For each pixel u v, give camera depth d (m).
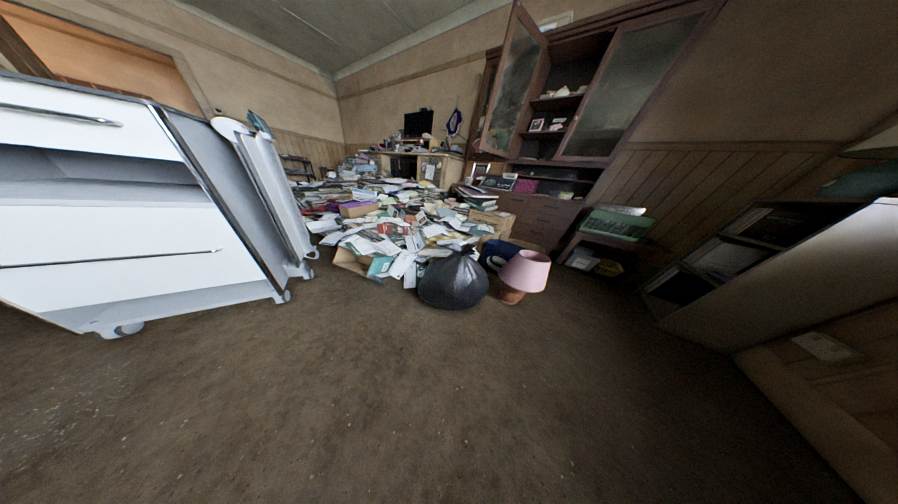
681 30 0.968
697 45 1.003
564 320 0.861
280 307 0.714
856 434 0.455
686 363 0.711
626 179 1.378
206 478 0.324
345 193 2.306
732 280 0.692
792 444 0.493
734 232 0.827
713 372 0.687
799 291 0.607
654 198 1.327
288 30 2.104
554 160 1.407
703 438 0.480
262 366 0.507
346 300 0.799
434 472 0.365
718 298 0.728
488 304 0.902
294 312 0.699
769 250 0.836
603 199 1.509
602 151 1.386
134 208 0.390
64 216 0.353
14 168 0.419
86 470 0.316
